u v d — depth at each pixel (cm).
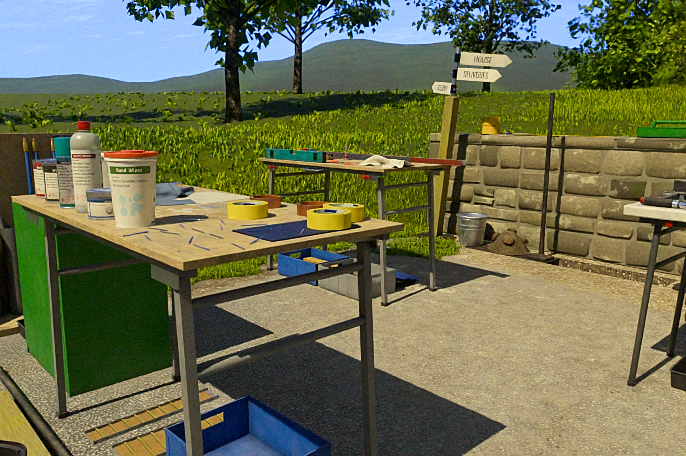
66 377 219.5
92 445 187.0
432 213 352.5
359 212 143.6
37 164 181.8
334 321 303.7
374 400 153.2
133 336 233.1
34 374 239.0
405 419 204.1
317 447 166.0
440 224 521.7
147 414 205.8
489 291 359.5
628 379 232.3
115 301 225.9
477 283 377.2
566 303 336.6
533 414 208.3
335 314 314.8
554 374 241.6
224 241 119.9
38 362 250.7
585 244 446.4
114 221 142.9
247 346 269.4
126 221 134.0
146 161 132.8
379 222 143.7
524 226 485.3
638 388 229.5
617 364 252.1
